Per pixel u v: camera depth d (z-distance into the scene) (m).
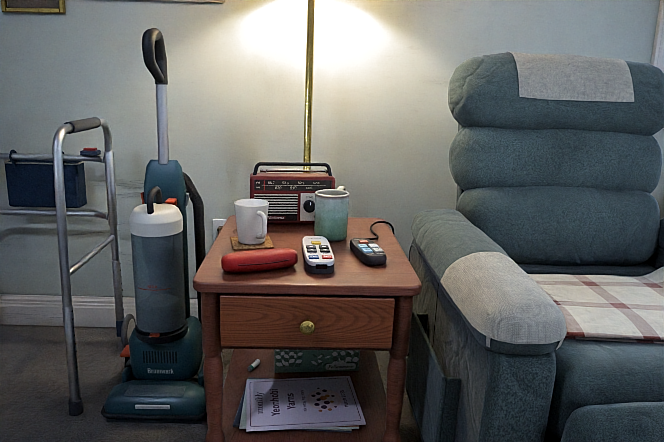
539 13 1.915
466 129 1.536
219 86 1.934
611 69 1.495
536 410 0.928
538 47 1.945
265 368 1.462
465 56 1.943
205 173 2.011
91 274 2.092
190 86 1.930
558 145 1.506
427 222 1.401
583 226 1.485
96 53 1.887
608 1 1.913
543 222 1.479
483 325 0.911
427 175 2.048
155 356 1.602
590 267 1.545
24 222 2.029
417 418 1.277
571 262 1.532
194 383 1.625
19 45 1.868
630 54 1.964
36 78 1.899
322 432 1.201
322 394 1.323
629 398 0.933
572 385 0.938
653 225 1.520
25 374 1.769
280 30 1.895
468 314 0.962
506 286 0.956
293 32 1.898
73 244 2.059
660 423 0.863
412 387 1.344
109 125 1.952
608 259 1.530
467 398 1.037
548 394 0.922
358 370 1.470
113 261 1.892
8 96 1.910
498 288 0.953
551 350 0.910
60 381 1.740
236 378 1.407
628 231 1.492
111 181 1.821
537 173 1.507
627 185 1.521
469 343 1.036
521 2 1.903
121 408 1.528
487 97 1.466
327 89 1.953
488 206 1.481
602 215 1.483
